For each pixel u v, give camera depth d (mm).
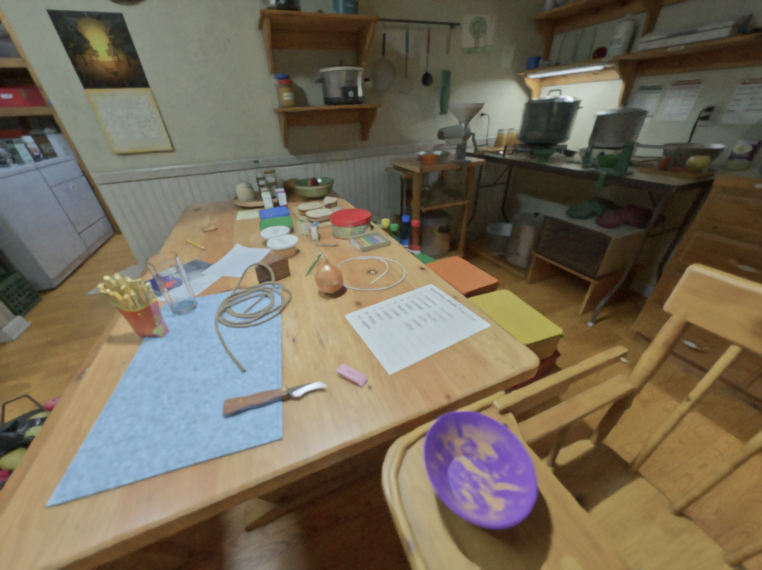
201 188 1825
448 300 745
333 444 436
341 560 871
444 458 398
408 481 388
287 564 868
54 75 1379
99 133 1534
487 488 374
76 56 1375
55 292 2336
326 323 686
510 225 2676
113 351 633
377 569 850
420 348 601
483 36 2030
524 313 848
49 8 1281
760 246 1068
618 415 552
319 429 458
